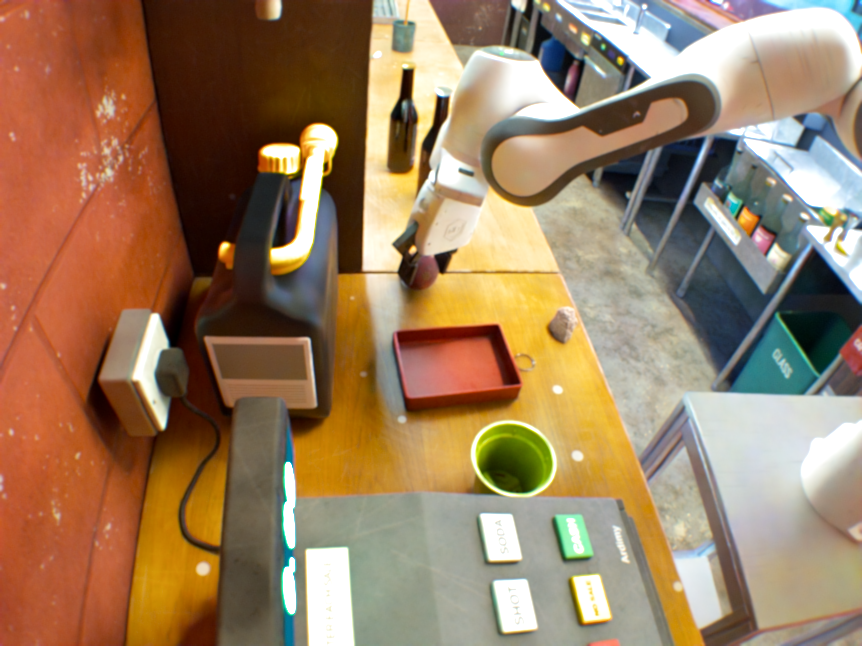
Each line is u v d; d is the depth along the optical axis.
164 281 0.672
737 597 0.621
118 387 0.428
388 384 0.718
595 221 2.775
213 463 0.600
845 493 0.648
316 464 0.621
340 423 0.666
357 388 0.707
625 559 0.441
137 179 0.562
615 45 2.595
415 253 0.761
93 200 0.449
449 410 0.701
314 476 0.610
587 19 3.169
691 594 1.199
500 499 0.436
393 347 0.748
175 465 0.590
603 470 0.663
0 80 0.277
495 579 0.382
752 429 0.788
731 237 1.851
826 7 4.569
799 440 0.782
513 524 0.417
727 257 2.555
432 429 0.677
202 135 0.651
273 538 0.253
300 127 0.670
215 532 0.543
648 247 2.678
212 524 0.548
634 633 0.391
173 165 0.673
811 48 0.407
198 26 0.546
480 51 0.587
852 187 1.728
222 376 0.559
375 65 1.550
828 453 0.697
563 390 0.748
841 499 0.655
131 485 0.526
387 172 1.096
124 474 0.510
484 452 0.605
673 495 1.682
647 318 2.286
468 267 0.909
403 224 0.973
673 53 2.720
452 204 0.702
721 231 1.908
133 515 0.522
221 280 0.540
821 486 0.685
